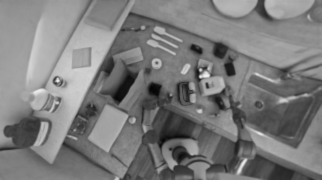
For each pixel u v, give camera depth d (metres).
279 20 0.657
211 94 1.221
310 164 0.984
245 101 1.286
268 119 1.216
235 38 1.079
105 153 1.374
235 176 0.426
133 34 1.456
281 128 1.152
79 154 1.463
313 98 1.028
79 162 1.283
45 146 0.976
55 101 0.914
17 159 0.871
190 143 1.797
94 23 0.977
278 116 1.198
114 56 1.461
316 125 1.004
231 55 1.147
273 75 1.107
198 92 1.251
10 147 0.962
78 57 0.991
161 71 1.349
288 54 0.952
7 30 0.647
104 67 1.482
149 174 2.107
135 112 1.359
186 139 1.818
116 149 1.356
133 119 1.317
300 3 0.616
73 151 1.448
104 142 1.367
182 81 1.295
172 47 1.351
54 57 0.993
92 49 0.983
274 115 1.207
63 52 1.034
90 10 1.031
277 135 1.153
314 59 0.909
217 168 0.854
